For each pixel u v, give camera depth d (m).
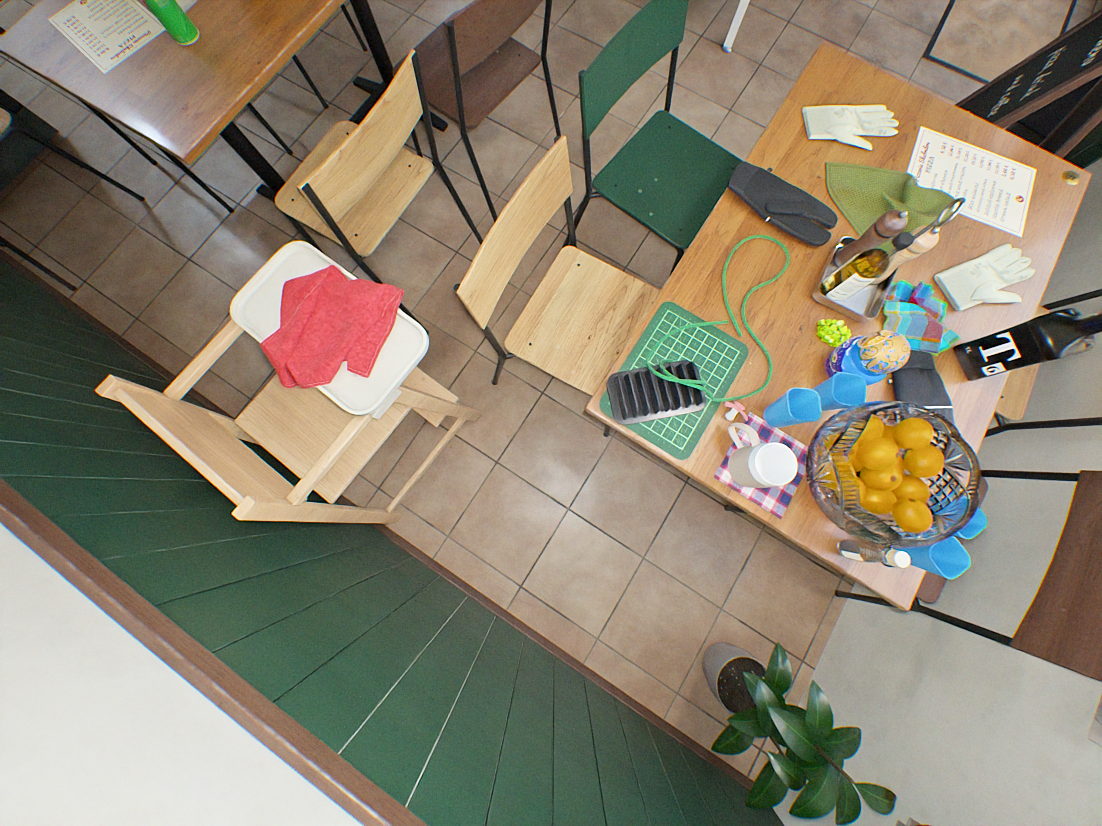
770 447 0.732
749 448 0.743
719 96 1.913
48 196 1.820
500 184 1.817
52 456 0.740
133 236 1.774
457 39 1.046
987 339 0.791
